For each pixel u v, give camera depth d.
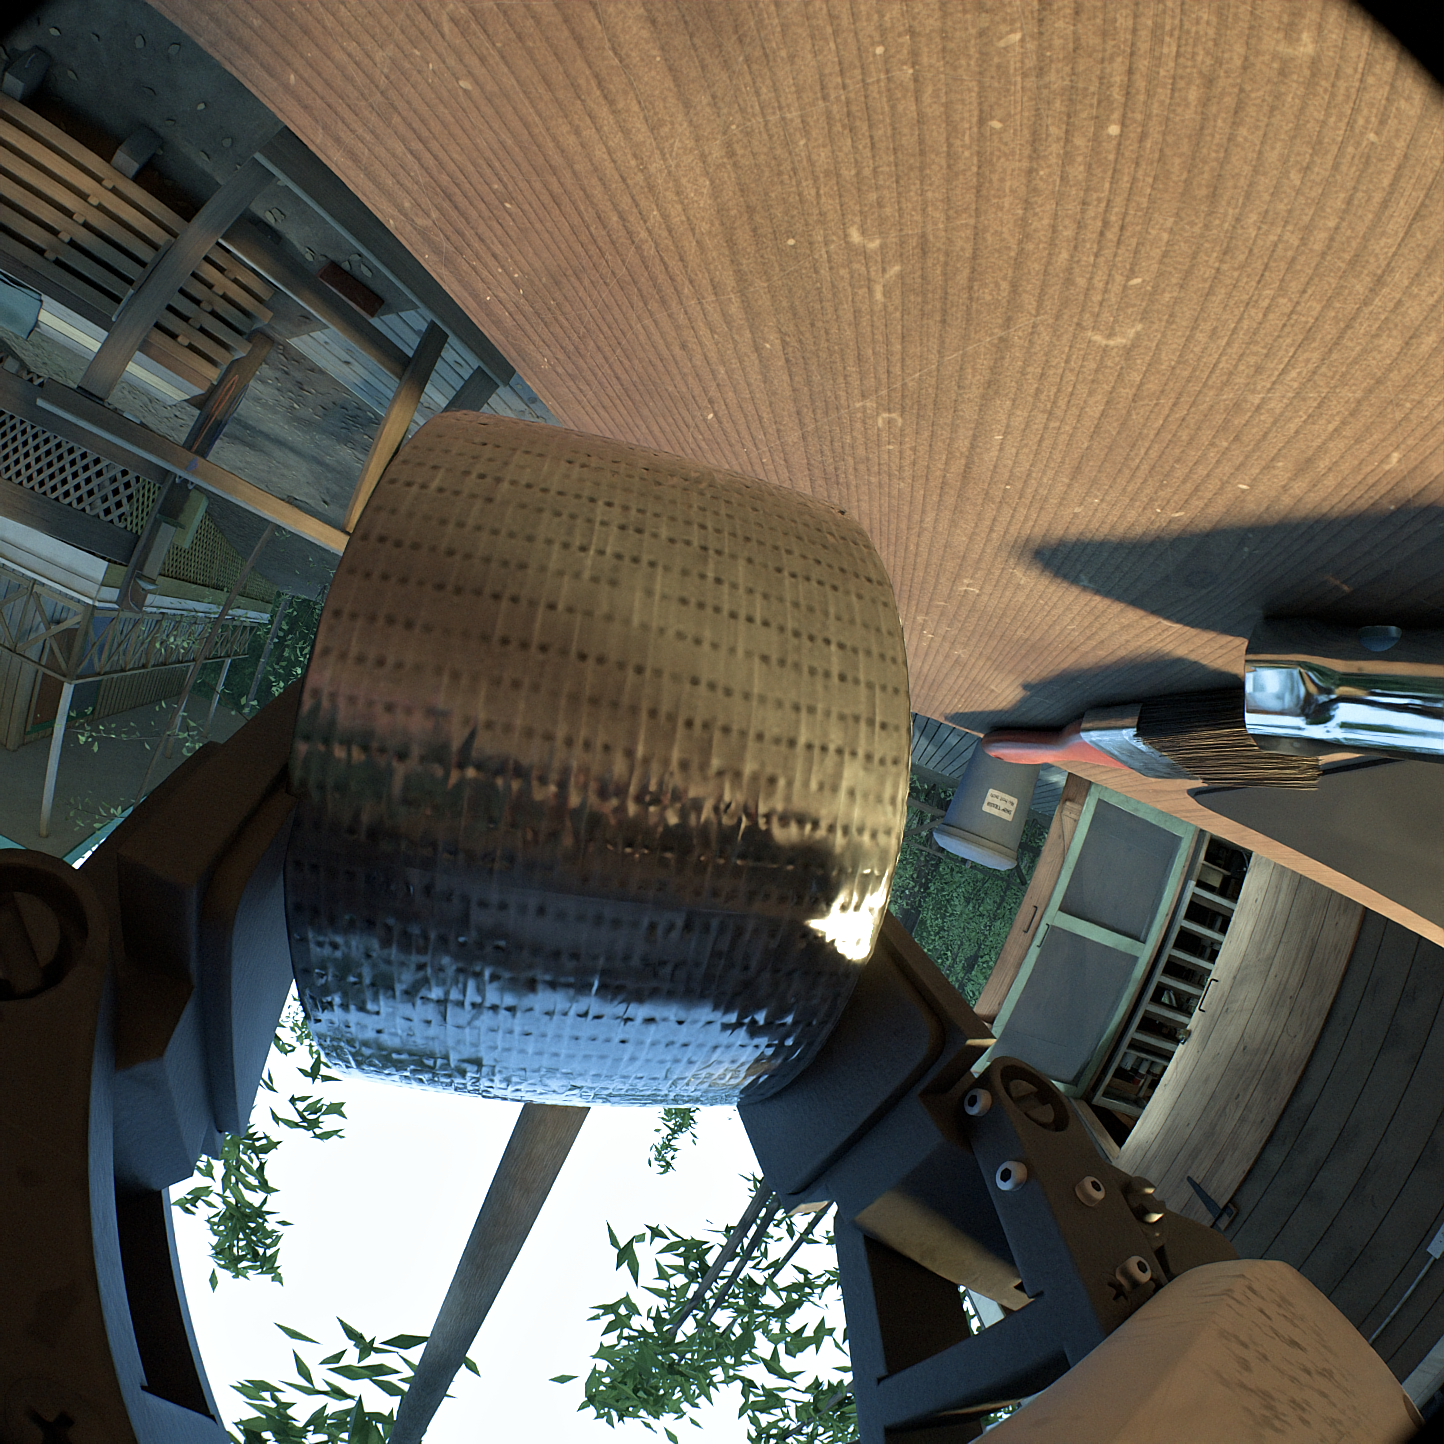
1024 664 0.214
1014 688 0.247
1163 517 0.094
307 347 1.533
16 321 0.518
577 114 0.054
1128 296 0.053
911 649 0.261
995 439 0.102
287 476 3.796
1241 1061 1.524
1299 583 0.082
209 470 0.721
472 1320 2.251
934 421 0.106
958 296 0.071
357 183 0.072
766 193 0.064
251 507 0.841
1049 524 0.121
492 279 0.103
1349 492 0.053
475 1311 2.250
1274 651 0.089
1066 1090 2.861
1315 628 0.082
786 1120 0.058
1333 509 0.059
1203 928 2.855
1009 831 2.736
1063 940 3.023
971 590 0.176
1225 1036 1.715
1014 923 3.074
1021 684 0.237
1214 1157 1.359
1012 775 2.760
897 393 0.103
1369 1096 0.771
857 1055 0.054
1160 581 0.115
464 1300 2.246
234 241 0.630
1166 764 0.188
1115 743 0.200
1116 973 2.905
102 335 0.699
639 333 0.113
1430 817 0.103
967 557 0.157
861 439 0.124
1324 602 0.080
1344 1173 0.697
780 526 0.054
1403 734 0.060
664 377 0.128
